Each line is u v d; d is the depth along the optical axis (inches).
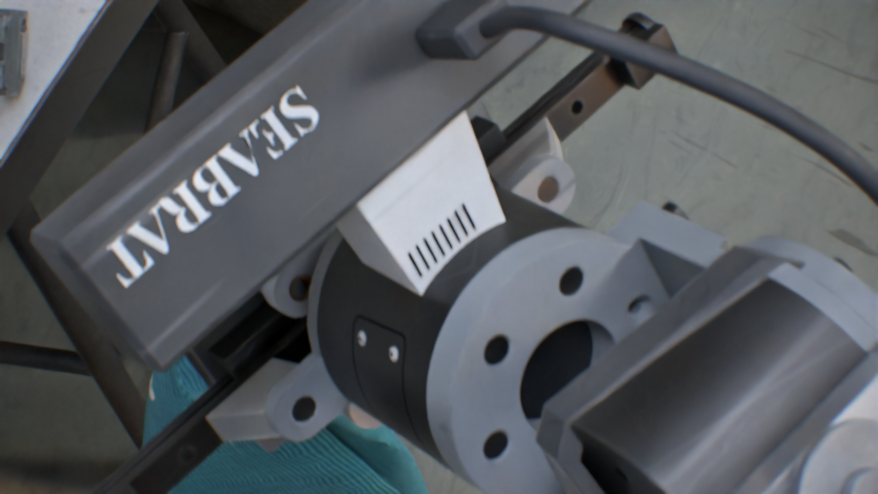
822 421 11.30
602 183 58.00
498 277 13.39
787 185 58.07
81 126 58.51
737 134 58.68
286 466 26.57
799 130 11.34
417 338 13.70
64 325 44.40
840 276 12.02
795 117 11.34
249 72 12.84
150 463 15.16
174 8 49.29
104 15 24.71
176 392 24.89
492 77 13.29
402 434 14.50
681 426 11.54
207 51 52.73
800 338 11.74
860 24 60.21
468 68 13.20
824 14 60.32
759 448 11.45
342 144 12.84
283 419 14.99
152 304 12.36
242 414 15.15
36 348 47.32
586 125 58.72
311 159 12.75
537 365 14.15
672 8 60.30
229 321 15.66
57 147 25.36
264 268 12.68
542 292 13.53
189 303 12.47
